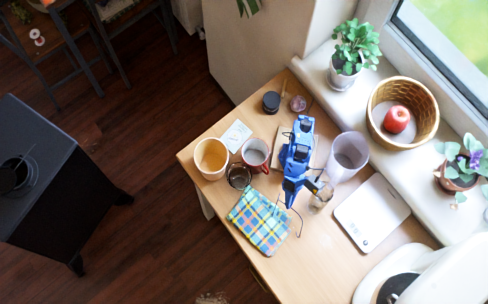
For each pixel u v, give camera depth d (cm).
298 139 112.6
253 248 135.7
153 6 214.8
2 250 221.5
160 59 253.5
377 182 139.5
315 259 134.3
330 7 126.2
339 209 137.1
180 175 232.0
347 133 144.9
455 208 115.3
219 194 141.1
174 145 237.2
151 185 230.6
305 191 140.9
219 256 218.9
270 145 145.9
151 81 249.3
